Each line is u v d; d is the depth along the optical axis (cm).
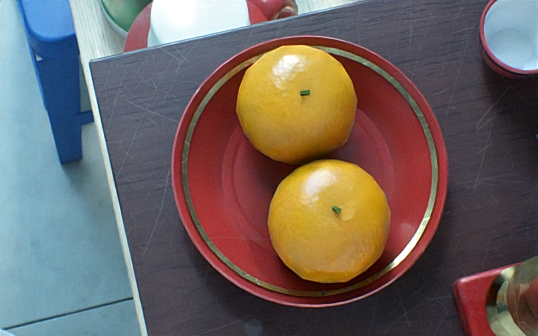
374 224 46.6
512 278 45.8
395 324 50.3
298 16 54.1
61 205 179.4
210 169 50.6
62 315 174.7
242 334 49.8
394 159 51.6
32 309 174.7
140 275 50.3
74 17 109.7
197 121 50.4
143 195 51.3
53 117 161.9
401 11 54.4
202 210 49.6
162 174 51.6
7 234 177.7
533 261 46.0
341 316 50.3
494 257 51.4
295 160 48.8
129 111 52.3
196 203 49.5
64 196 179.8
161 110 52.4
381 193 47.7
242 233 50.2
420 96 50.9
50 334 173.8
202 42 53.4
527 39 53.5
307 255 46.4
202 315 49.9
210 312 50.0
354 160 51.7
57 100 156.6
